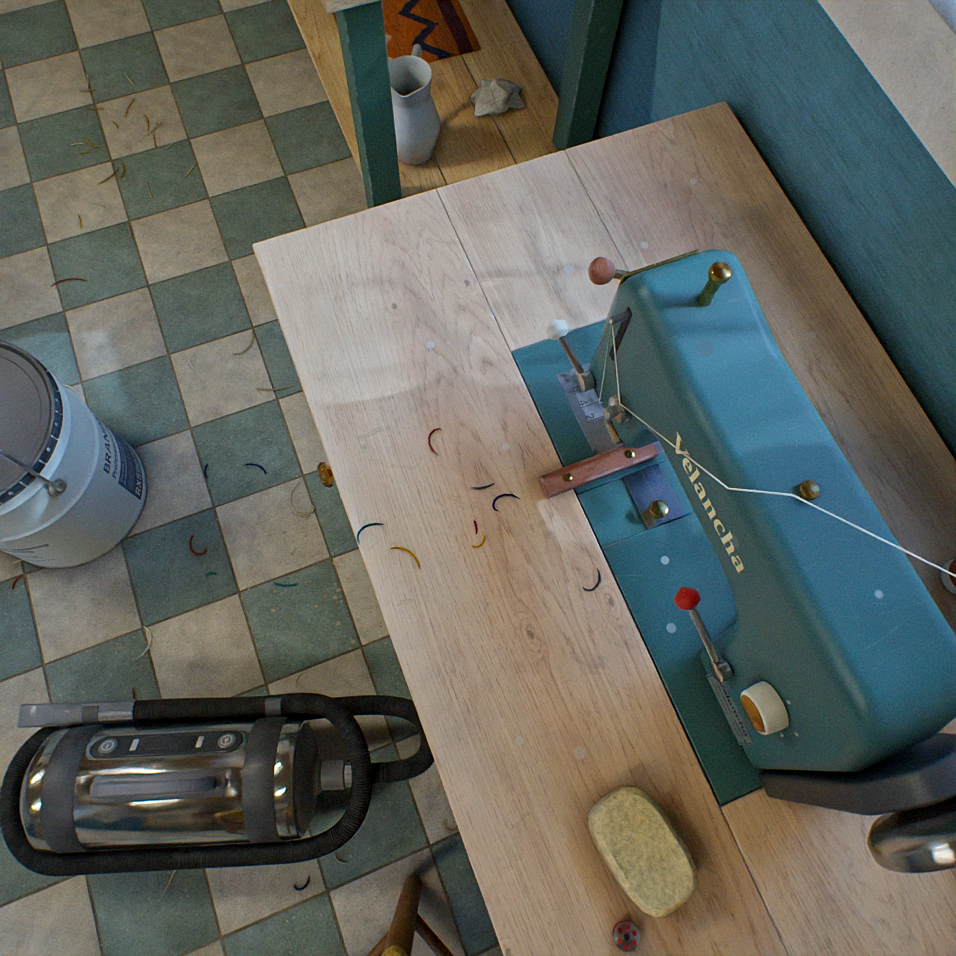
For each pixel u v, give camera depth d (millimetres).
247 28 2110
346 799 1456
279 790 1220
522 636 822
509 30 1683
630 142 1056
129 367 1752
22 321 1781
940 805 560
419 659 810
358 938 1380
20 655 1527
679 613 836
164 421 1708
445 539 856
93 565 1593
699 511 671
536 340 946
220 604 1574
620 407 738
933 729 576
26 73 2032
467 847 751
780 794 741
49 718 1325
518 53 1661
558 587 842
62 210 1889
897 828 564
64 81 2026
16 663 1521
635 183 1032
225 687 1519
